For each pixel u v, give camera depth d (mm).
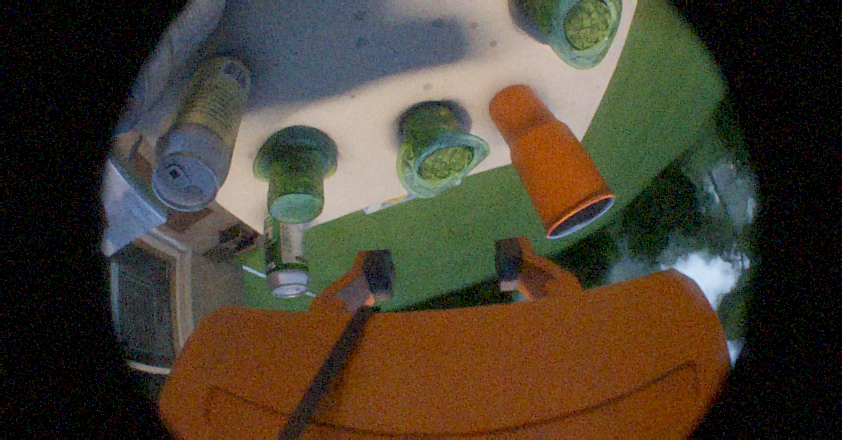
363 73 214
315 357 62
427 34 193
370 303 114
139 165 613
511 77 265
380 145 315
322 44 169
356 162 328
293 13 129
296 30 145
